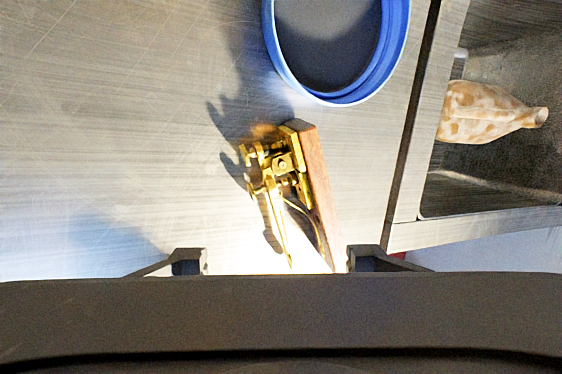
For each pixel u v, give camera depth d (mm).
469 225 620
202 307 89
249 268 401
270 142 367
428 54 451
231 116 336
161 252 341
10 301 95
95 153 287
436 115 489
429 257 1166
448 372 69
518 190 830
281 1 326
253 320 83
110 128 287
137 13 274
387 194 486
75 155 280
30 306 92
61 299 95
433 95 474
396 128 457
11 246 277
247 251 393
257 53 332
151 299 94
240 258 391
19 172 266
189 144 324
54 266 296
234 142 346
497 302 90
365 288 97
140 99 292
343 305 89
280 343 75
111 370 71
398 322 82
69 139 275
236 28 315
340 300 91
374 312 86
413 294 94
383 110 436
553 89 783
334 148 414
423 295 93
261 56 335
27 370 74
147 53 285
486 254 1000
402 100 447
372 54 397
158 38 286
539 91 800
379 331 78
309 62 358
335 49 368
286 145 344
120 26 271
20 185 268
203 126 325
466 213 610
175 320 84
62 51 258
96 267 314
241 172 359
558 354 74
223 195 357
